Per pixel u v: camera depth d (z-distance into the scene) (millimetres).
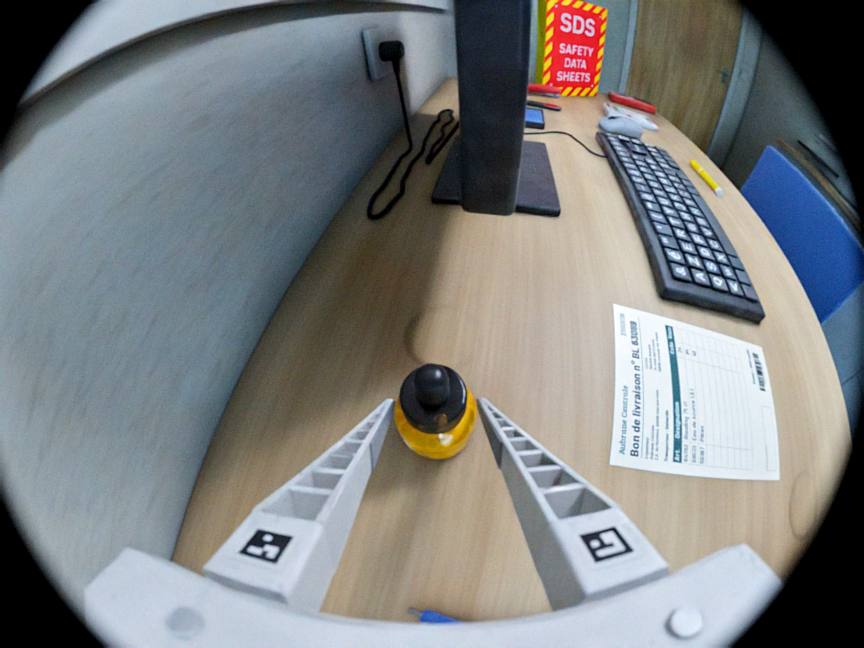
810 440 115
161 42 92
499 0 77
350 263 310
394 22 395
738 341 201
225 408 226
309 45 228
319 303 281
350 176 391
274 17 168
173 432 170
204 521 165
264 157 227
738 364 188
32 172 52
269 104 211
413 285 282
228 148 185
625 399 195
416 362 235
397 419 172
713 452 153
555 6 452
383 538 161
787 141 770
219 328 215
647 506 146
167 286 161
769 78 688
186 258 173
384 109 451
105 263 112
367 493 180
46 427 72
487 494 172
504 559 146
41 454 65
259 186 231
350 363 240
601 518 50
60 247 81
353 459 92
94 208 97
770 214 337
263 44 174
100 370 113
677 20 909
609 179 379
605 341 227
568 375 214
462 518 165
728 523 116
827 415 116
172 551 147
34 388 68
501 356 231
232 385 234
